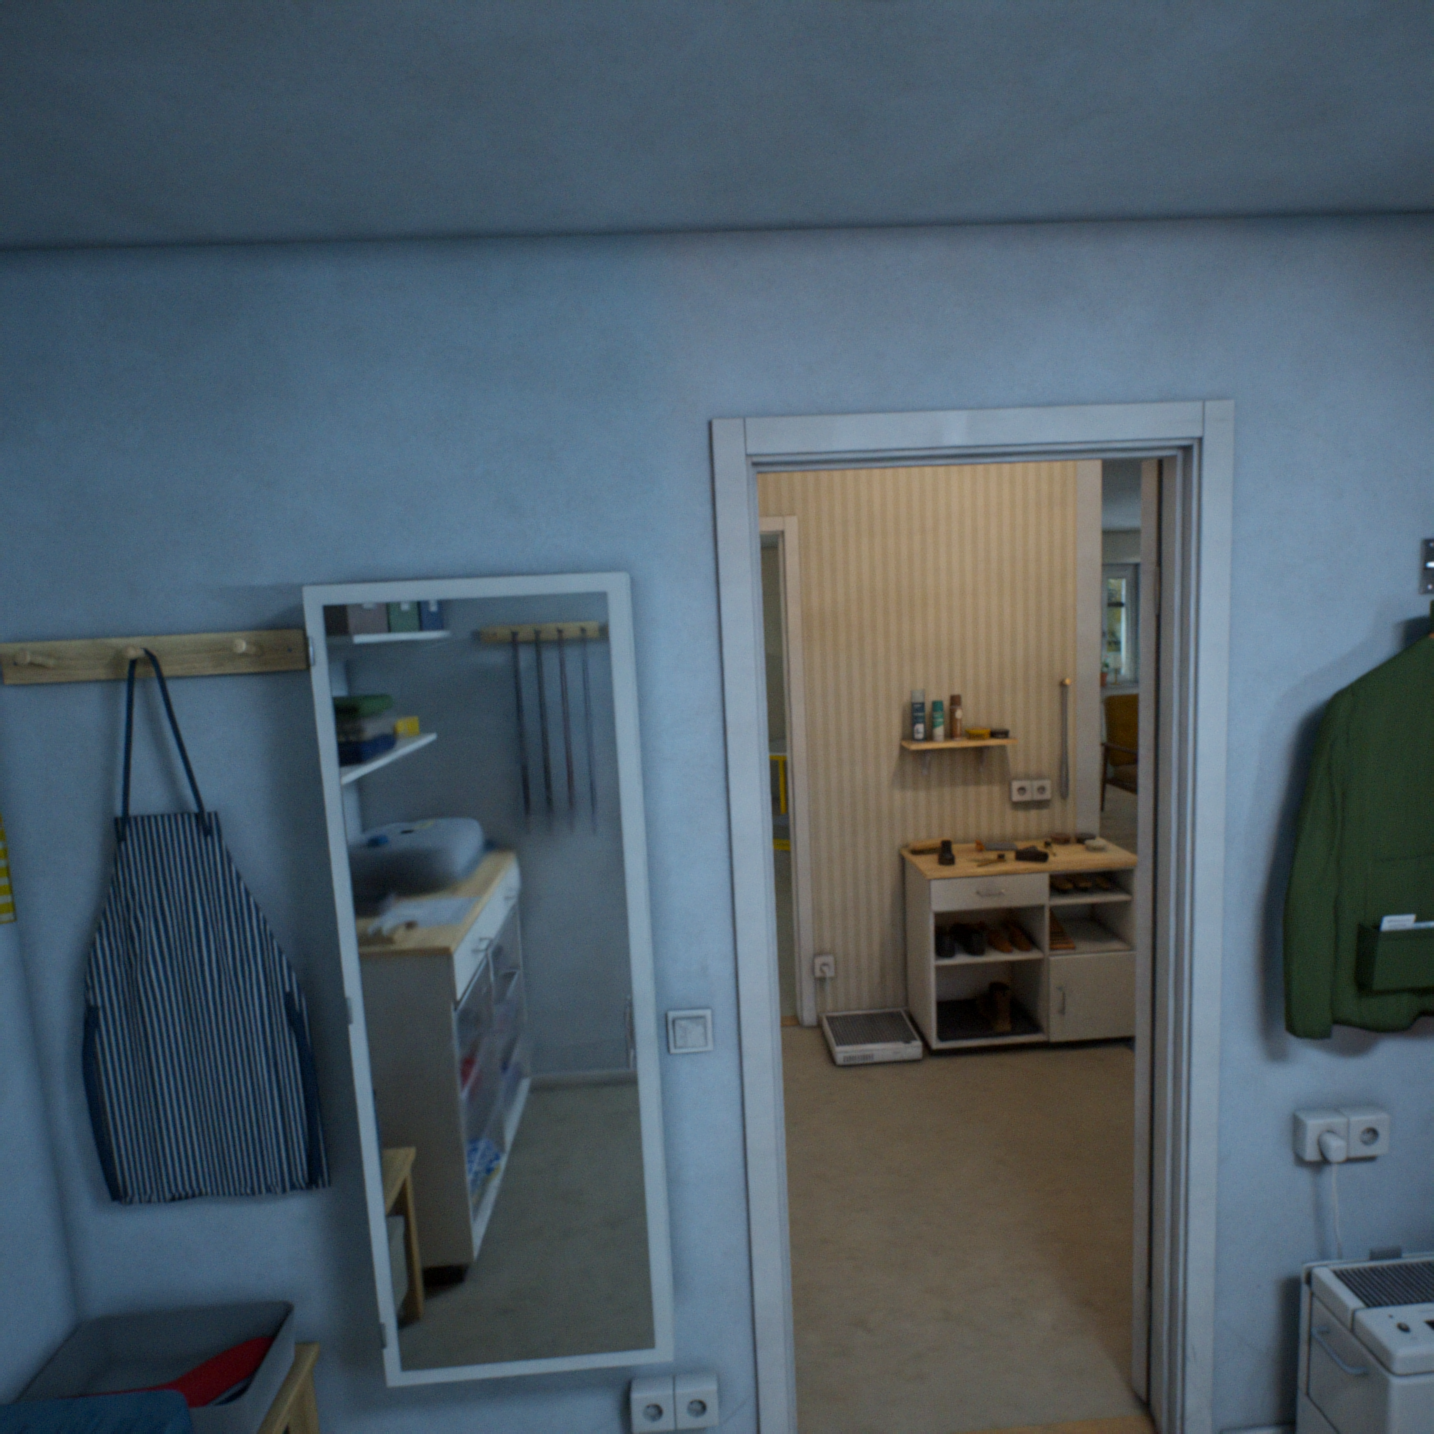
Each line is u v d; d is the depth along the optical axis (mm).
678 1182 1659
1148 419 1525
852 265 1478
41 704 1489
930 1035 3419
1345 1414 1576
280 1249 1631
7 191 1222
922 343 1500
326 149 1156
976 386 1513
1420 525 1588
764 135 1173
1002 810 3688
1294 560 1582
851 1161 2809
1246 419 1547
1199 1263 1730
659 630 1533
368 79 1014
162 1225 1612
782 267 1472
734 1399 1721
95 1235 1607
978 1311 2188
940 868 3359
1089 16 966
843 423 1496
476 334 1457
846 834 3662
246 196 1268
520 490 1491
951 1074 3303
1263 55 1052
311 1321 1651
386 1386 1676
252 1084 1539
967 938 3428
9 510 1449
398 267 1438
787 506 3486
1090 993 3394
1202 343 1526
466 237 1434
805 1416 1924
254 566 1482
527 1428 1703
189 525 1468
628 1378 1703
